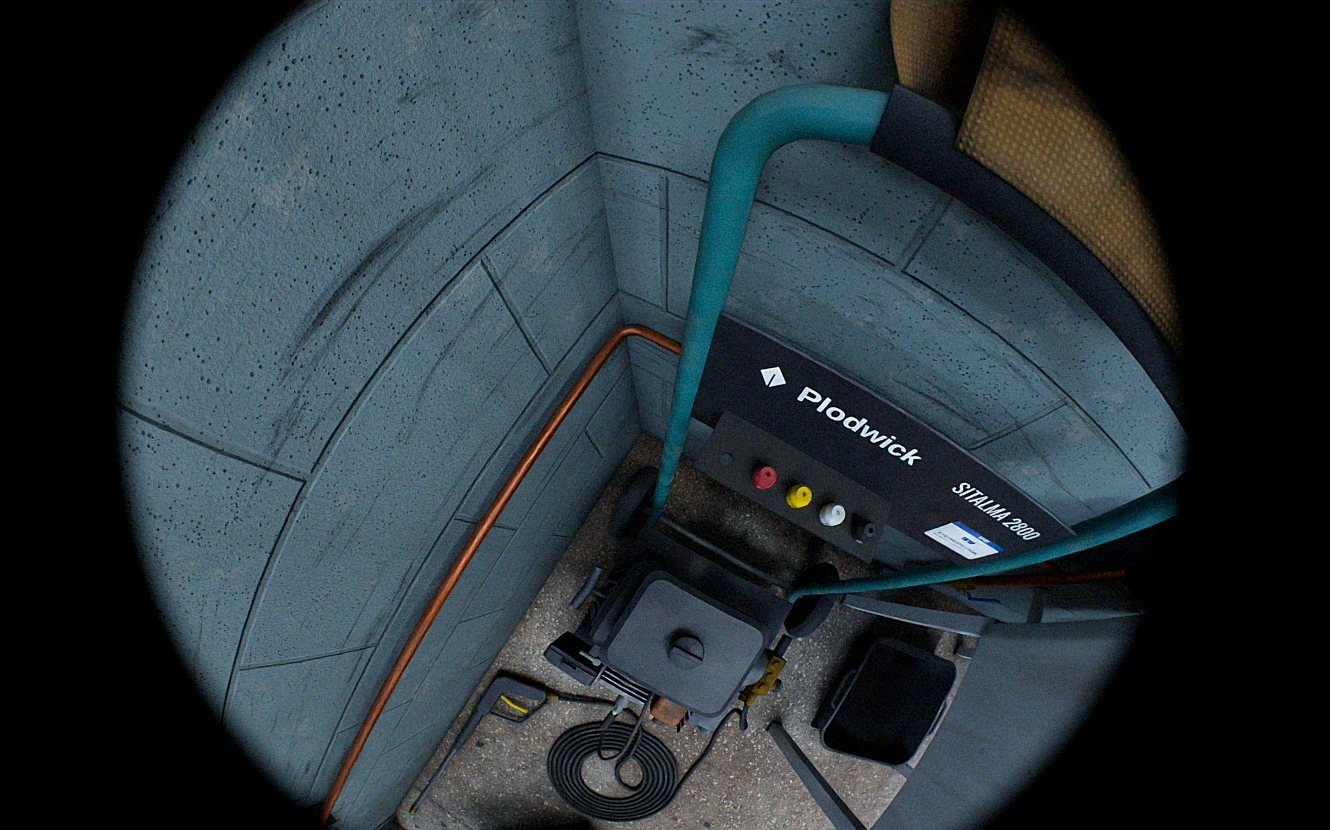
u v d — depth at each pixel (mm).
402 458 256
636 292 452
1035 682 195
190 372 80
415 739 495
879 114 89
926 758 267
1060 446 214
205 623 92
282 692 160
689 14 138
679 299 416
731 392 291
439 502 328
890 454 235
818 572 762
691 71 175
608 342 442
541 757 678
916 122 81
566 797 617
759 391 270
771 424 294
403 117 125
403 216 163
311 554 187
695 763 670
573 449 611
